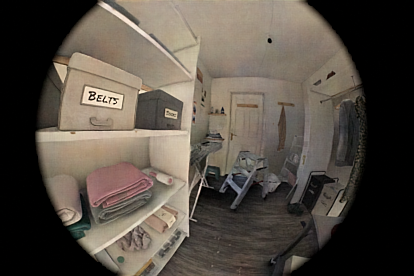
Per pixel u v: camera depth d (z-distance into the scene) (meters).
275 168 1.588
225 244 0.477
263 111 1.753
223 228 0.679
